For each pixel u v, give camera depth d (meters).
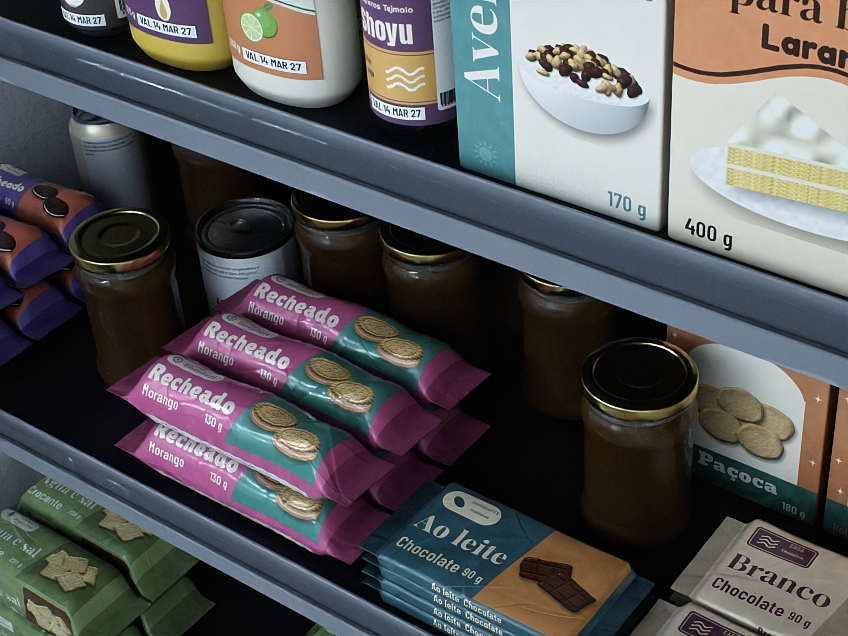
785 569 0.935
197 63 0.816
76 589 1.303
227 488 1.024
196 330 1.104
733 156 0.633
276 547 1.022
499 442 1.088
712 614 0.912
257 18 0.761
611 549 1.002
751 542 0.954
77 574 1.316
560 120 0.680
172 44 0.814
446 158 0.740
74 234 1.105
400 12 0.704
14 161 1.343
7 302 1.147
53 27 0.875
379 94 0.738
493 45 0.680
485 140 0.713
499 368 1.152
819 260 0.634
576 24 0.647
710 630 0.903
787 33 0.588
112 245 1.094
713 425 1.012
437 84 0.727
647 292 0.684
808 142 0.608
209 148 0.819
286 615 1.430
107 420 1.134
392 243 1.072
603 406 0.931
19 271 1.166
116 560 1.342
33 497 1.396
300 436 0.970
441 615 0.944
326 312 1.069
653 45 0.629
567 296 1.026
